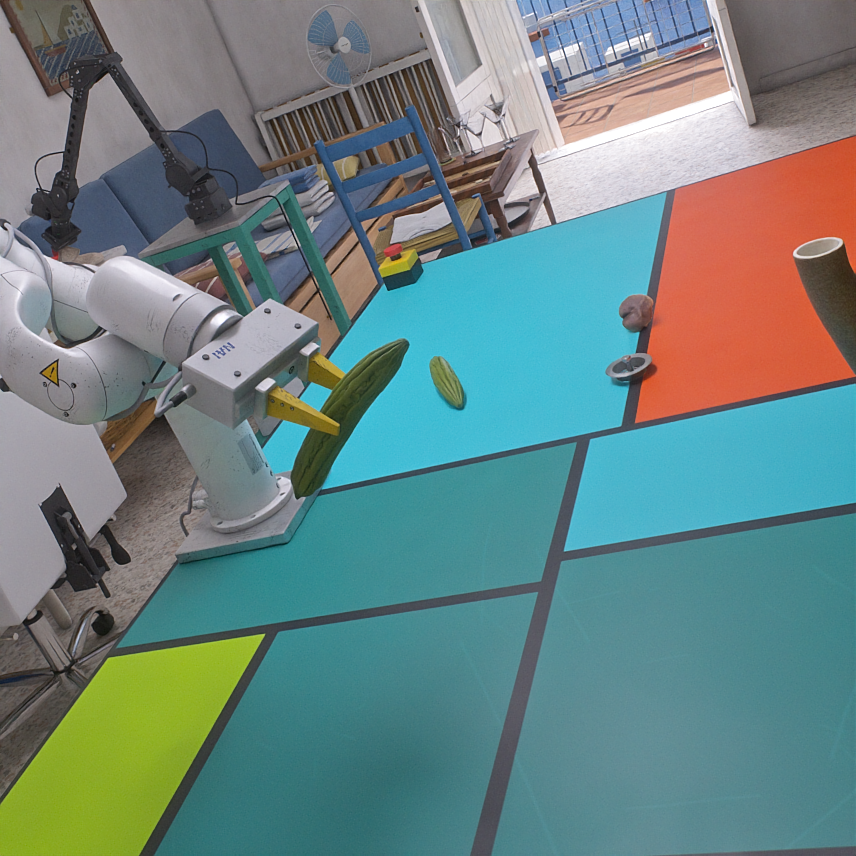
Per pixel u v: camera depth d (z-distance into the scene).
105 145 4.801
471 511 1.306
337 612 1.218
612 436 1.337
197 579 1.425
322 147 3.444
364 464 1.546
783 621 0.927
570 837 0.808
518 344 1.730
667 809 0.796
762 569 0.999
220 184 5.225
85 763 1.142
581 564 1.118
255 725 1.086
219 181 5.228
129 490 3.884
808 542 1.008
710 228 1.867
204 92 5.716
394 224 3.850
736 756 0.816
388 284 2.273
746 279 1.611
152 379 1.044
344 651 1.143
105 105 4.870
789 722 0.825
